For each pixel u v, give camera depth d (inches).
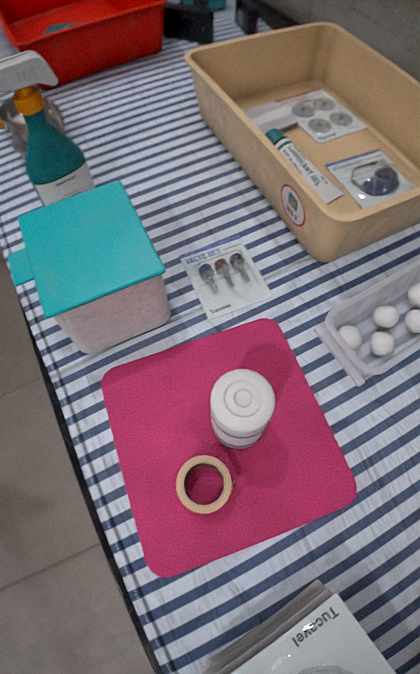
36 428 49.06
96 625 38.72
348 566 13.48
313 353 17.45
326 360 17.28
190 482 14.95
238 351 17.48
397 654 11.95
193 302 18.83
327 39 24.60
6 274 60.53
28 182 23.11
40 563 41.67
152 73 28.53
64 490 45.50
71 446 15.81
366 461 15.22
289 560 13.66
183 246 20.44
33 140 17.32
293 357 17.29
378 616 12.62
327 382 16.80
